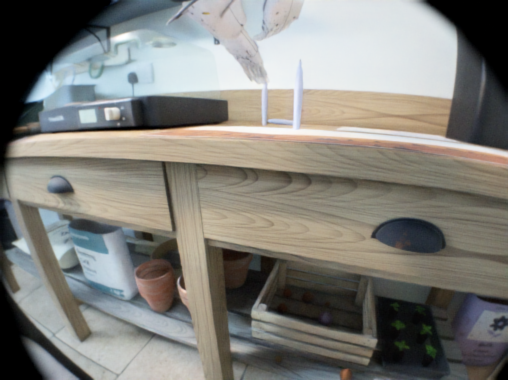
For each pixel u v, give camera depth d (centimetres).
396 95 71.2
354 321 82.6
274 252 42.2
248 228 40.4
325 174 30.6
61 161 48.7
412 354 70.2
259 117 87.6
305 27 72.3
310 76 78.6
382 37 67.0
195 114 63.5
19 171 57.2
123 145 38.6
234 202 39.1
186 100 58.8
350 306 89.4
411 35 64.0
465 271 31.9
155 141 36.3
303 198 35.1
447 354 69.4
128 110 48.1
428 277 34.1
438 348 68.4
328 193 33.7
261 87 84.9
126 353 93.3
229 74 86.2
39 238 74.5
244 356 70.7
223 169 37.2
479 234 29.3
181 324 81.0
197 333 59.0
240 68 84.1
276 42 76.9
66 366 13.4
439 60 64.5
